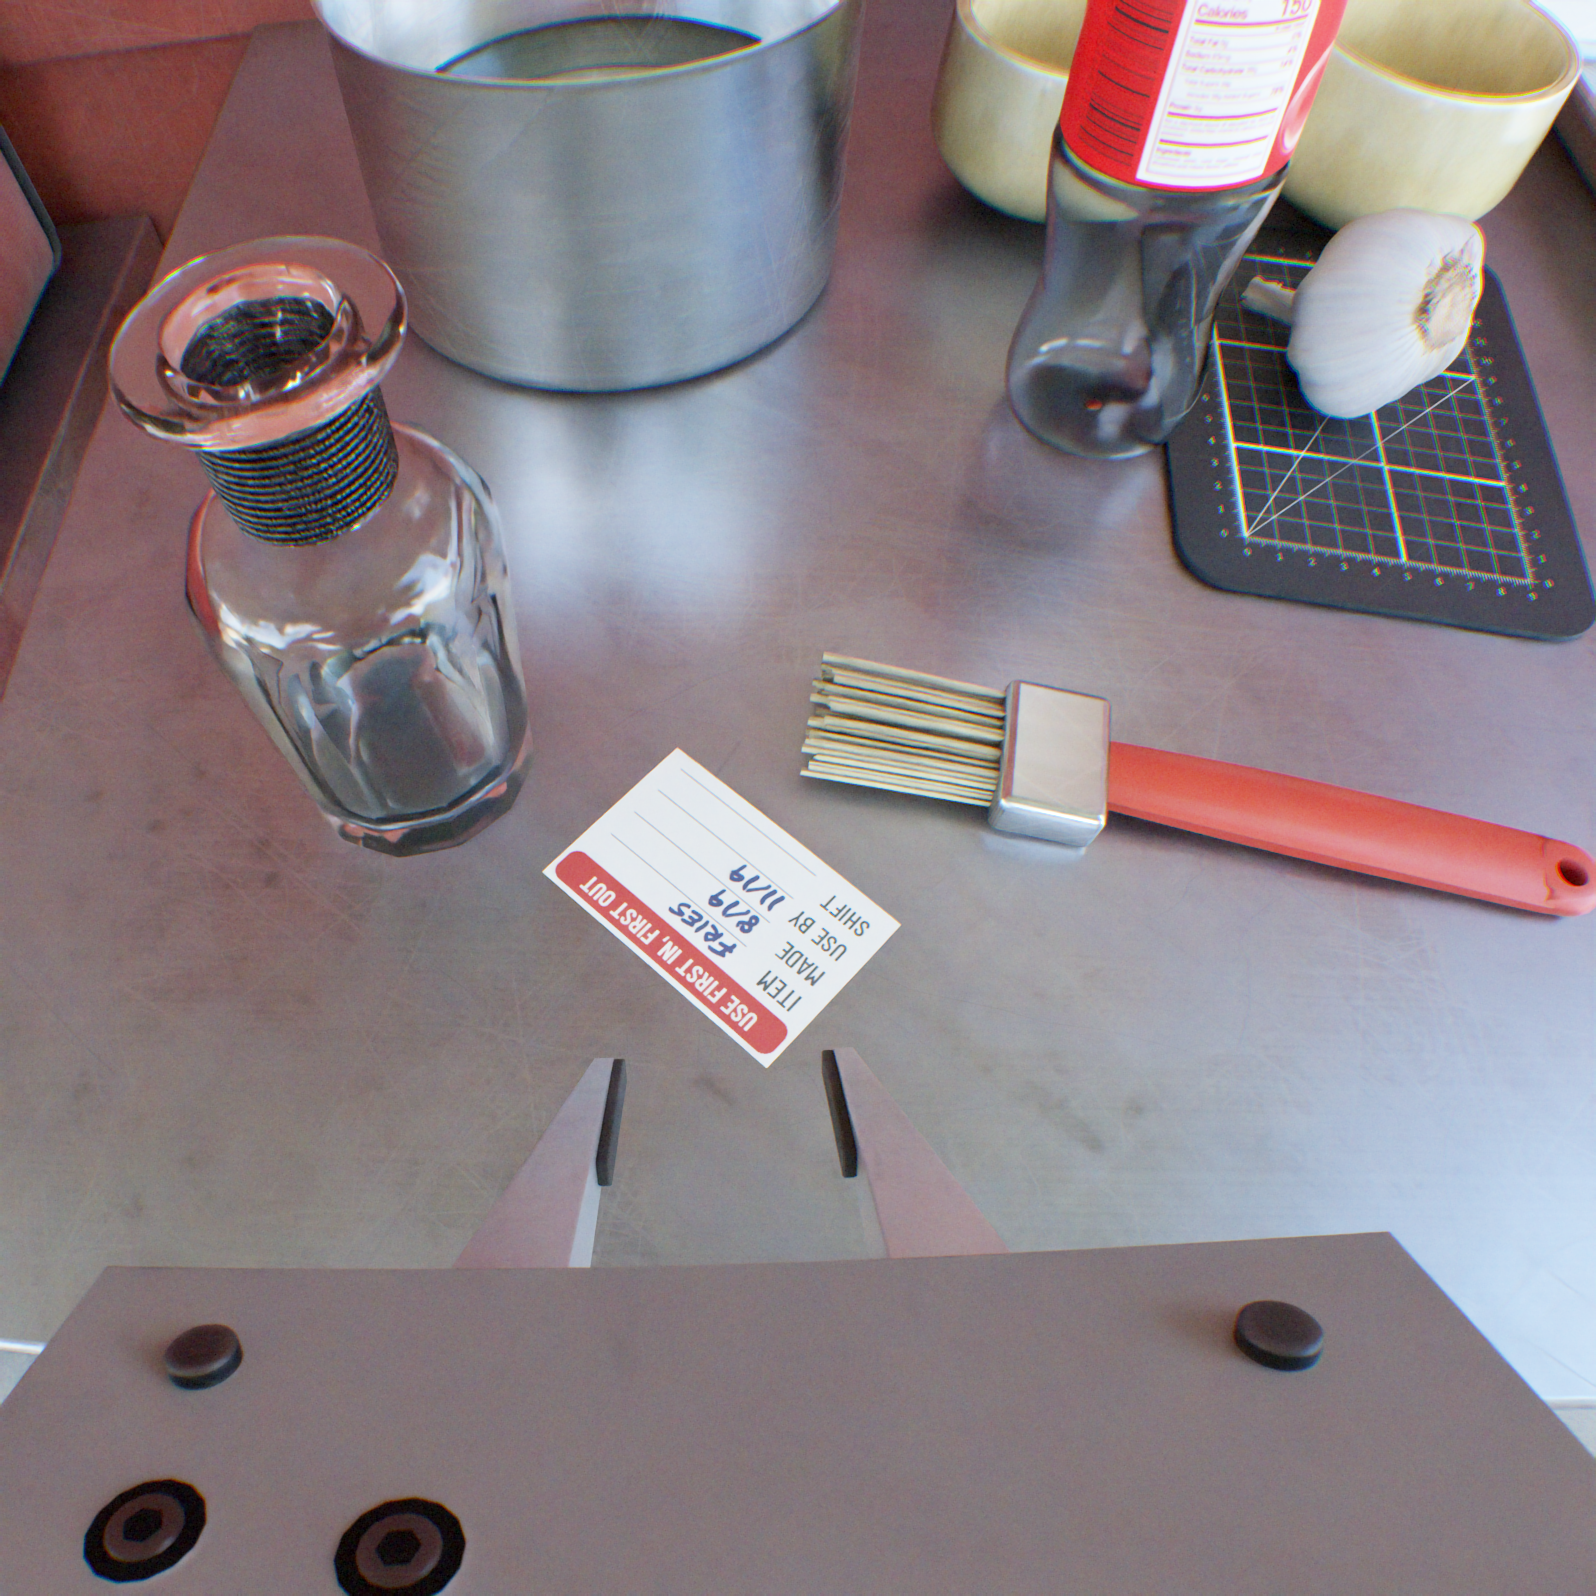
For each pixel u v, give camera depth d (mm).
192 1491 66
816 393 309
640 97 228
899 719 254
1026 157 296
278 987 254
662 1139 236
